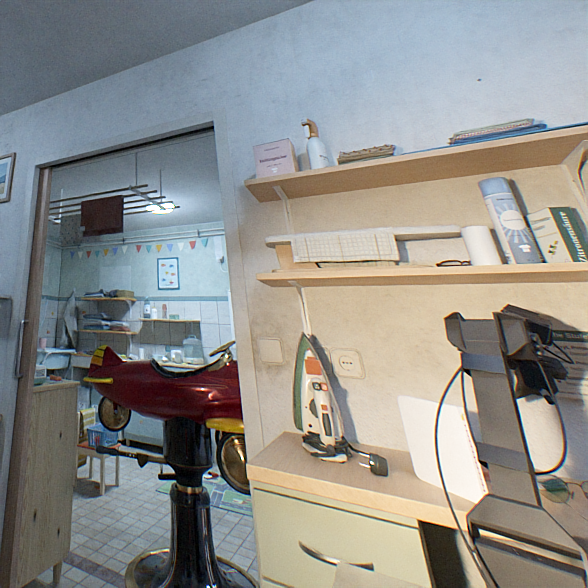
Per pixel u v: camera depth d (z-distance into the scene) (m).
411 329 1.118
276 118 1.567
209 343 4.454
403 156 1.095
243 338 1.344
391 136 1.317
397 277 1.033
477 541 0.486
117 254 5.568
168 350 4.586
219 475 3.452
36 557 1.776
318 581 0.749
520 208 1.079
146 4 1.717
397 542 0.710
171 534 1.932
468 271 0.937
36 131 2.408
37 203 2.234
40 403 1.980
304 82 1.554
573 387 0.918
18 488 1.677
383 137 1.329
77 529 2.406
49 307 5.677
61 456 2.026
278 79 1.621
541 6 1.211
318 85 1.518
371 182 1.247
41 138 2.357
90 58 2.076
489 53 1.244
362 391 1.131
